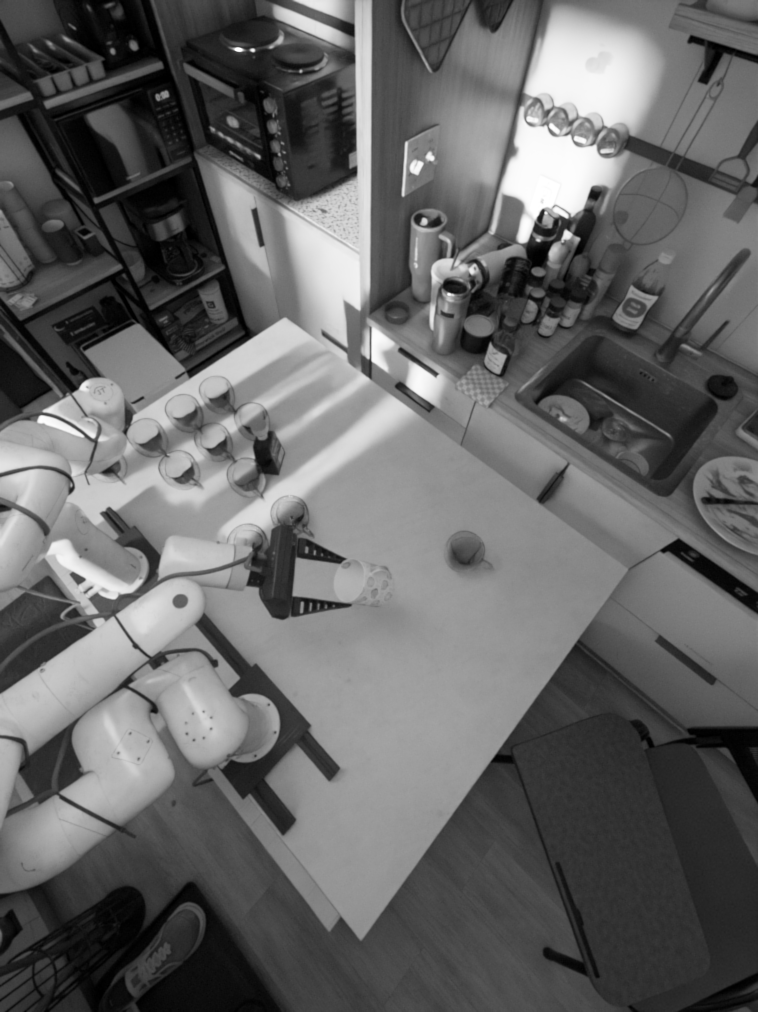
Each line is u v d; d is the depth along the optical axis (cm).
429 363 124.6
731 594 104.0
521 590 109.9
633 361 127.3
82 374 213.8
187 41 143.5
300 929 137.6
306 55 136.1
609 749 97.5
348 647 103.0
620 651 156.1
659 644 133.4
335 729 95.1
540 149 124.2
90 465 76.0
